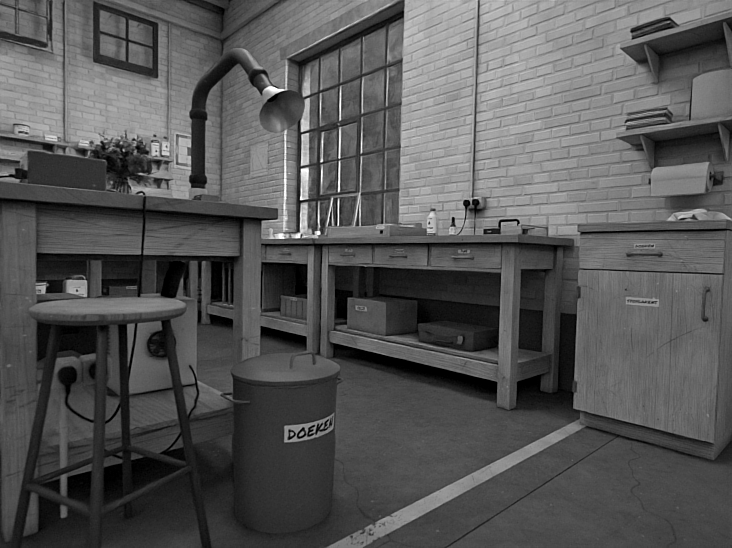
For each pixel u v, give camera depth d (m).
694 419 1.783
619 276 1.970
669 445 1.897
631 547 1.235
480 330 2.712
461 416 2.226
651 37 2.174
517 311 2.343
